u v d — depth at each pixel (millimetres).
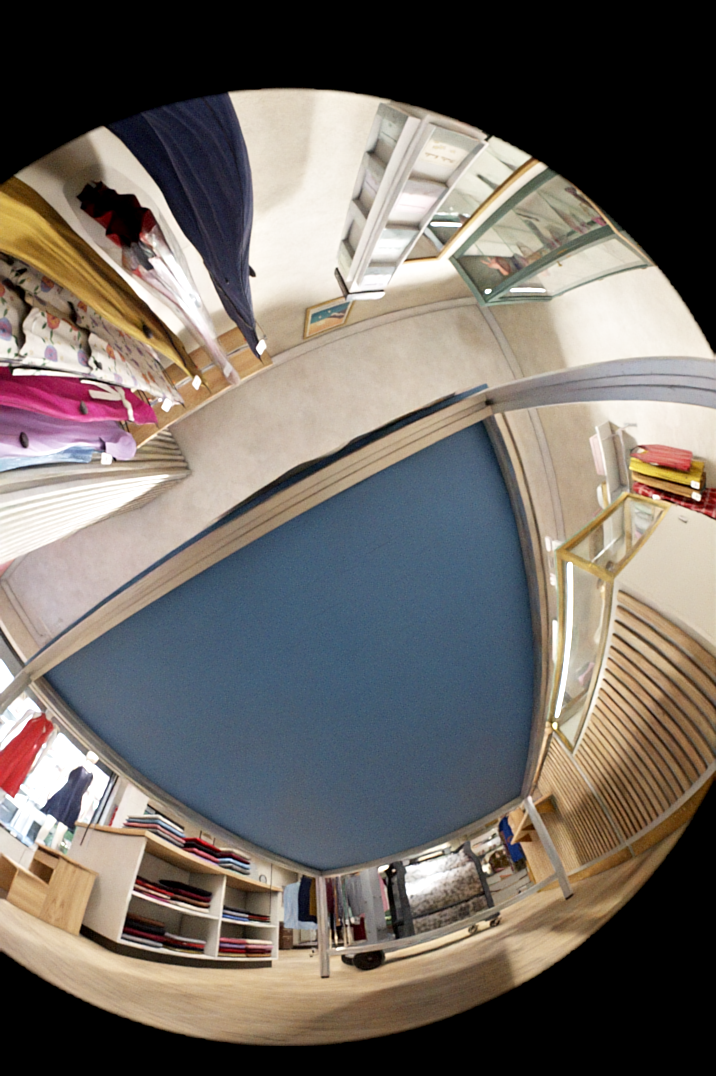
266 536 487
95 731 671
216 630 545
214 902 987
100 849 922
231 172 119
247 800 757
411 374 2182
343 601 524
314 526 481
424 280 1346
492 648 564
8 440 447
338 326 1909
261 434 2398
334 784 719
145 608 532
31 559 2766
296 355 2148
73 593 2899
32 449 541
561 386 208
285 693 593
